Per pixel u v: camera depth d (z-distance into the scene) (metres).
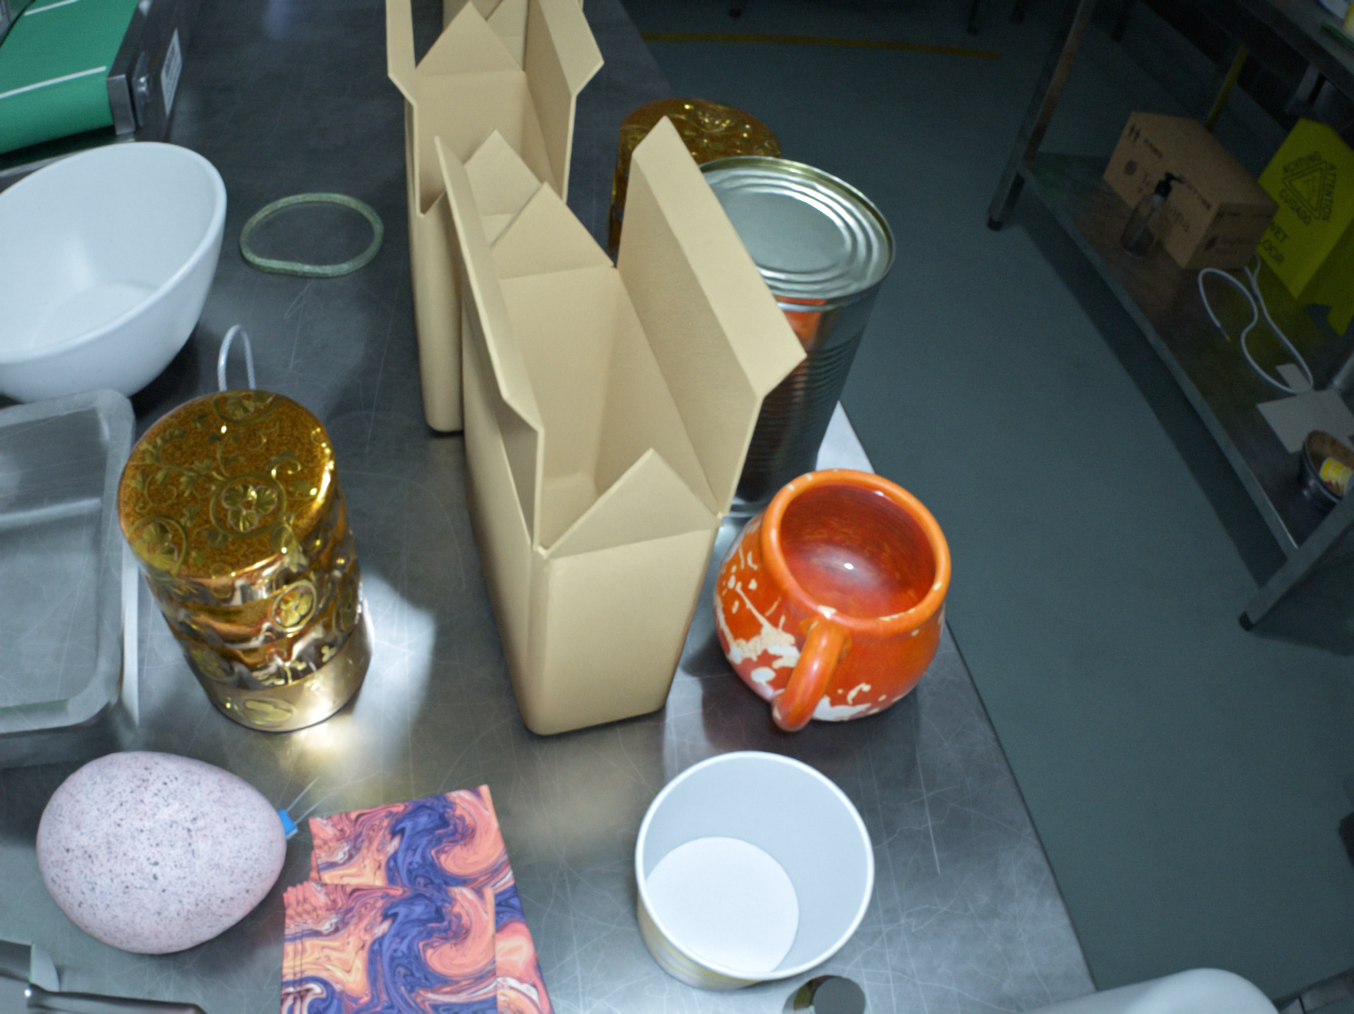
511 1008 0.252
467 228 0.219
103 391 0.311
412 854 0.278
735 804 0.280
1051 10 3.025
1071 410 1.709
